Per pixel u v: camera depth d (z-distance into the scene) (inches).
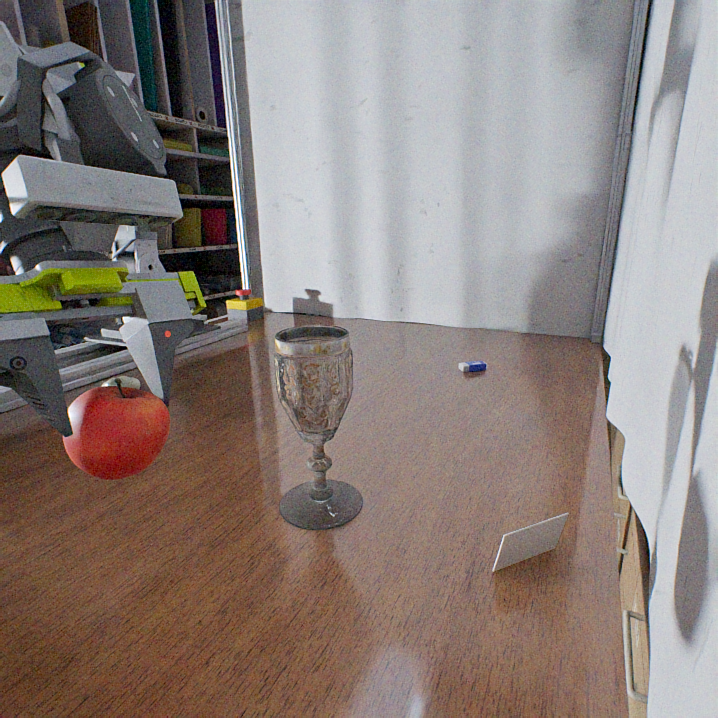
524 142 36.49
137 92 81.49
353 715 9.34
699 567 6.99
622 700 9.52
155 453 11.98
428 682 9.98
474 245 40.15
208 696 9.78
